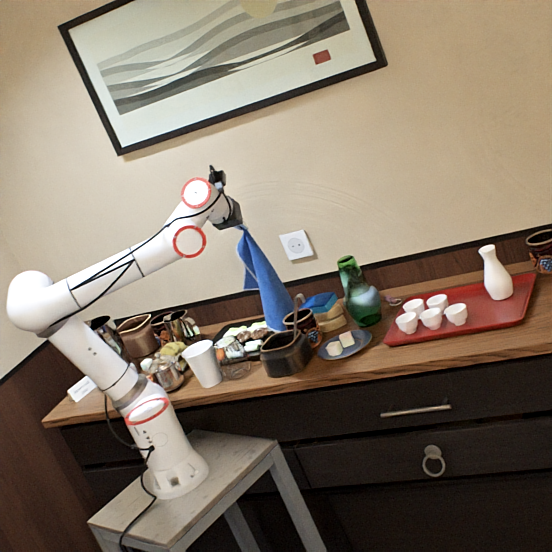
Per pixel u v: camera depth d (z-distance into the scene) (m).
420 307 2.311
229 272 2.815
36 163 2.913
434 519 2.404
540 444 2.119
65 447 3.158
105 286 2.069
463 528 2.380
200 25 2.471
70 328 2.206
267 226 2.687
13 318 2.083
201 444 2.399
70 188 2.906
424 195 2.452
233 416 2.448
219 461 2.273
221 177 2.338
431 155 2.394
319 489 2.487
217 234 2.768
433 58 2.278
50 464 3.082
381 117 2.400
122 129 2.719
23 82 2.791
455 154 2.367
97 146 2.792
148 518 2.149
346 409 2.290
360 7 2.268
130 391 2.273
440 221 2.468
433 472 2.275
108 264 2.073
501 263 2.455
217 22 2.448
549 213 2.342
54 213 2.978
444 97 2.311
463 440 2.196
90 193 2.884
